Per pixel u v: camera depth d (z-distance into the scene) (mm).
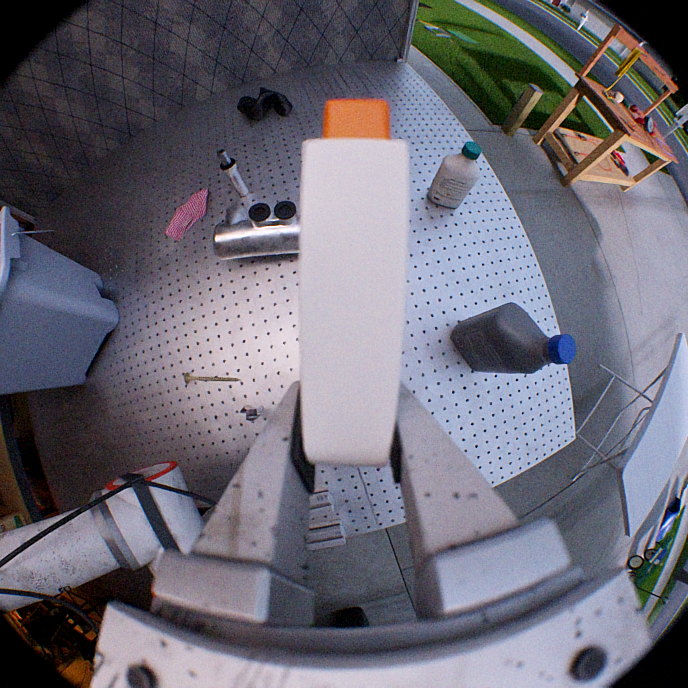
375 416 61
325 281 54
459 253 485
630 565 1084
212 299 484
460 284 480
